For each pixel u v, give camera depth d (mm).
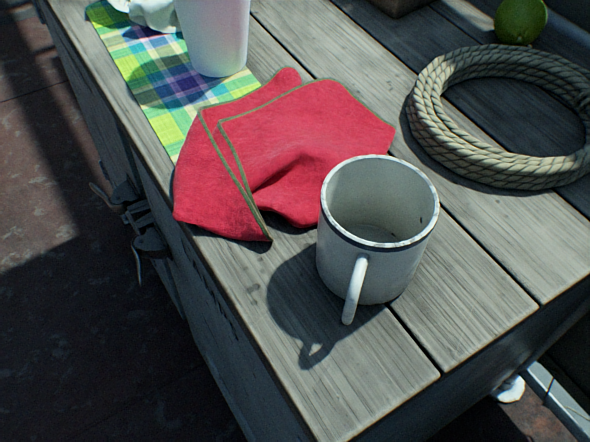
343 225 442
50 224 1388
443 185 482
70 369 1152
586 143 510
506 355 699
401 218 419
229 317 525
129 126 518
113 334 1205
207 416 1099
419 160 501
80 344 1188
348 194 410
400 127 528
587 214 467
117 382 1138
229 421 1094
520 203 472
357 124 525
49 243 1351
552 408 1026
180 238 595
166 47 596
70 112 1652
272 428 602
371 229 445
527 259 435
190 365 1165
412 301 408
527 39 585
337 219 429
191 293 747
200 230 444
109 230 1381
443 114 500
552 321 719
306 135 490
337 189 395
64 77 1755
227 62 550
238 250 433
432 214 359
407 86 568
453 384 593
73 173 1498
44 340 1191
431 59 598
